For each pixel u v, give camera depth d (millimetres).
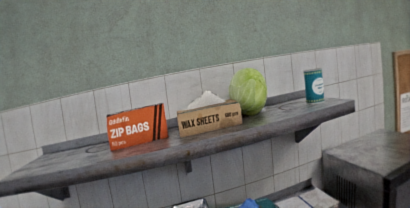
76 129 819
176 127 869
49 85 786
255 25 942
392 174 660
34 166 620
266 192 1001
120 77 844
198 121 694
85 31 804
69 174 544
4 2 721
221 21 911
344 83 1061
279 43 970
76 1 788
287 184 1022
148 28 854
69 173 544
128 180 873
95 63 820
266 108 904
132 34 843
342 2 1034
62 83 797
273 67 970
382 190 675
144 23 850
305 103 841
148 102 872
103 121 840
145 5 846
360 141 1005
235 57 932
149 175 889
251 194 986
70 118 812
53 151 797
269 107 913
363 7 1068
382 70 1122
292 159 1019
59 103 799
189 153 607
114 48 832
